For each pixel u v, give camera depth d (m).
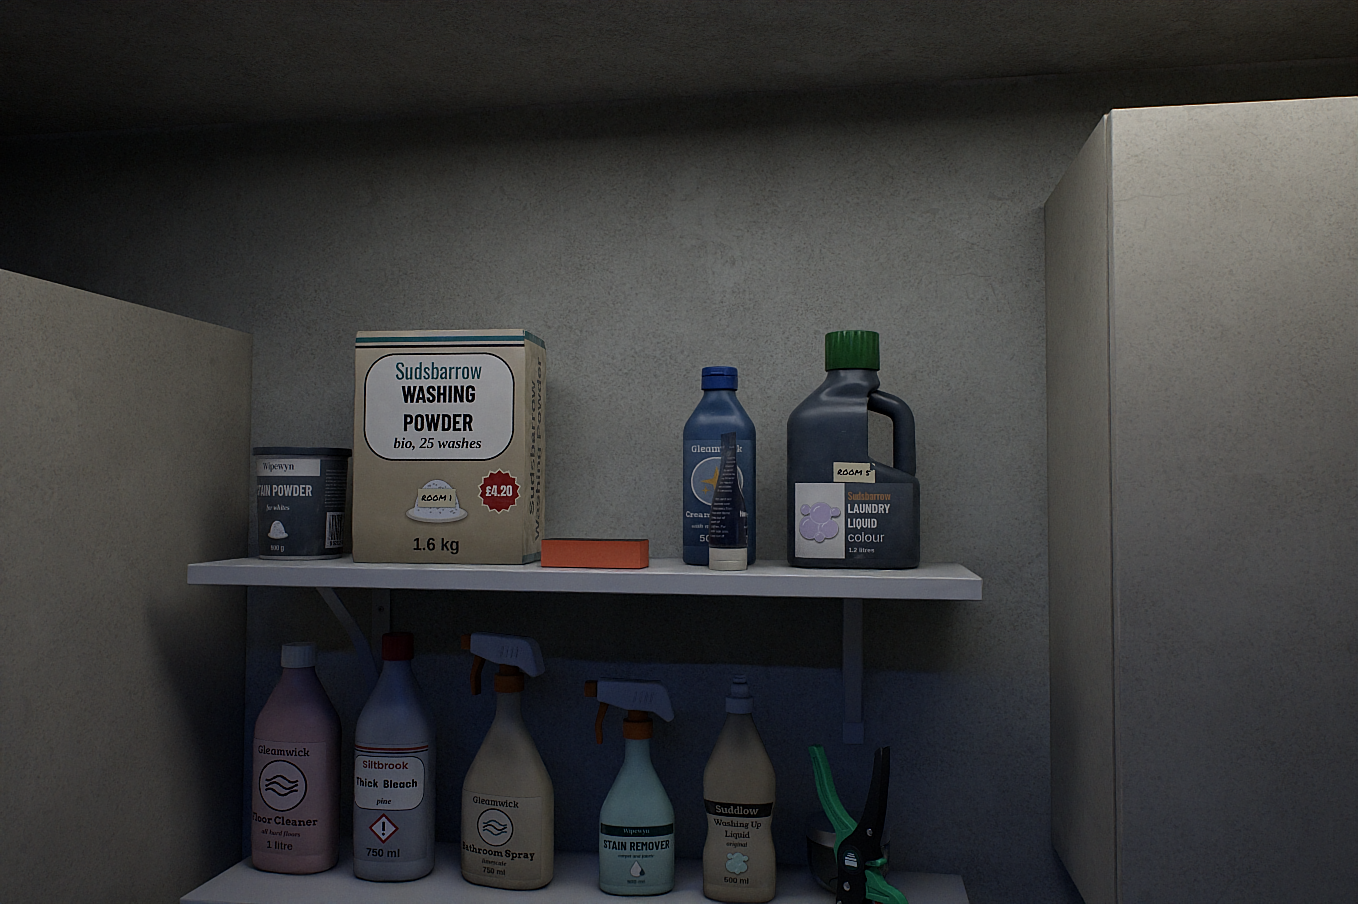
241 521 1.338
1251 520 0.869
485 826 1.146
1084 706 1.005
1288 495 0.865
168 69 1.210
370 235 1.346
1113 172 0.899
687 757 1.250
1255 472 0.870
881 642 1.218
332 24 1.091
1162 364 0.886
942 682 1.205
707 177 1.276
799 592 1.017
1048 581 1.190
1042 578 1.191
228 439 1.311
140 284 1.397
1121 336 0.892
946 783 1.199
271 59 1.180
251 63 1.192
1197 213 0.886
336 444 1.341
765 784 1.106
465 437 1.146
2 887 0.961
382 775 1.160
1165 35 1.109
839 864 1.061
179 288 1.388
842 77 1.225
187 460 1.230
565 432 1.292
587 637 1.276
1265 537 0.867
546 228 1.307
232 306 1.374
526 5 1.046
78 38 1.127
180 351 1.218
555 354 1.298
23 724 0.985
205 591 1.263
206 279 1.382
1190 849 0.866
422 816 1.167
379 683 1.184
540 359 1.208
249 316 1.369
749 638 1.244
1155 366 0.886
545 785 1.149
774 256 1.258
